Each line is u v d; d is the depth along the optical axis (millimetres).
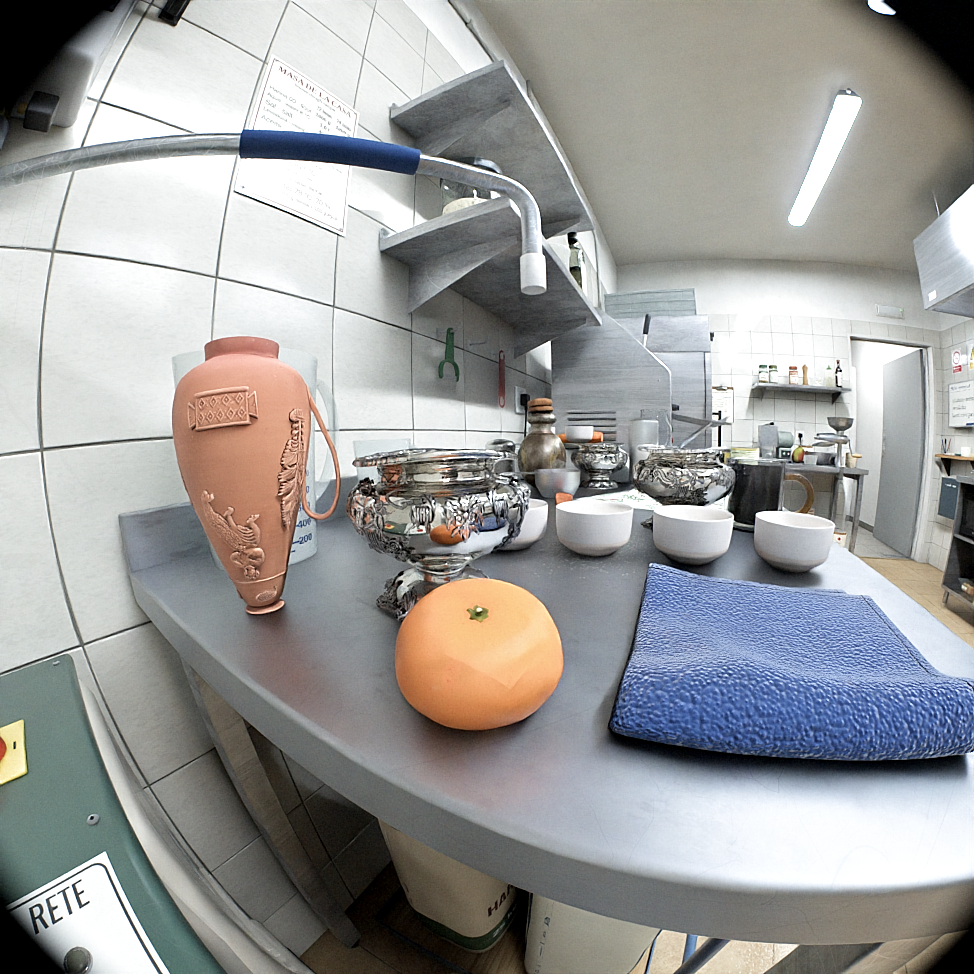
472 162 508
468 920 361
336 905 419
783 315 2557
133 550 280
